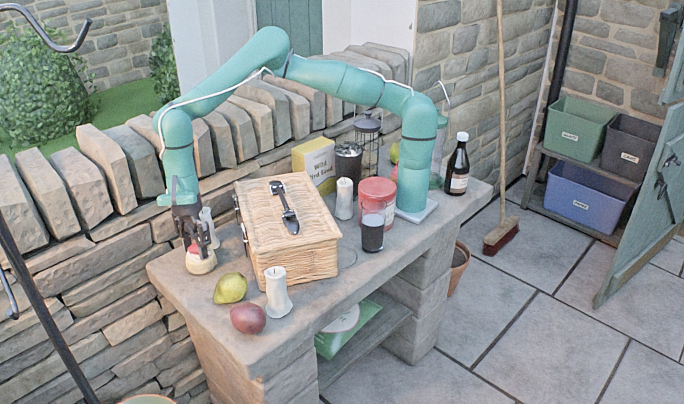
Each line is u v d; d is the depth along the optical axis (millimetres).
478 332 1990
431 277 1602
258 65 1074
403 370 1834
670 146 1561
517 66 2414
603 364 1811
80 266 1080
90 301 1146
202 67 2868
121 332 1247
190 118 1063
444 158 2224
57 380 1154
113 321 1236
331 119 1530
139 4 4482
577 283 2230
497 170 2781
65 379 1165
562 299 2142
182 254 1217
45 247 1031
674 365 1773
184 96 1030
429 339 1845
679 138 1609
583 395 1694
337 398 1730
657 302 2092
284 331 999
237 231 1301
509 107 2555
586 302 2117
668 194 1860
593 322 2010
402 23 1696
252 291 1102
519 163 3017
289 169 1492
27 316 1020
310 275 1116
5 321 998
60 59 3494
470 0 1829
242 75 1062
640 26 2205
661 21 1859
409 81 1792
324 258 1100
